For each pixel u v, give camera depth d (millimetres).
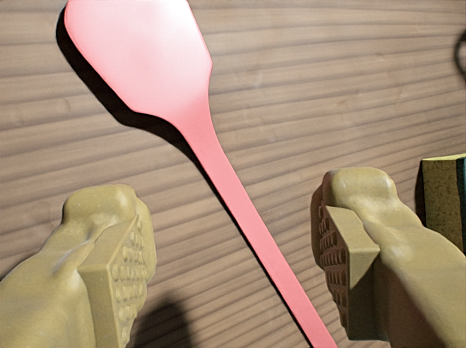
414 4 209
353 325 69
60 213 124
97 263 67
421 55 212
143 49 131
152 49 132
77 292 65
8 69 117
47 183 122
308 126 173
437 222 208
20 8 118
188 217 145
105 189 91
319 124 177
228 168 151
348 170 91
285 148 167
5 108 117
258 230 158
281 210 166
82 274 66
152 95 132
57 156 123
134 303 83
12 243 117
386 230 72
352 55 187
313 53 175
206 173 148
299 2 171
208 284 149
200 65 141
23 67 119
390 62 200
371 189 87
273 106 164
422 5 212
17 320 53
